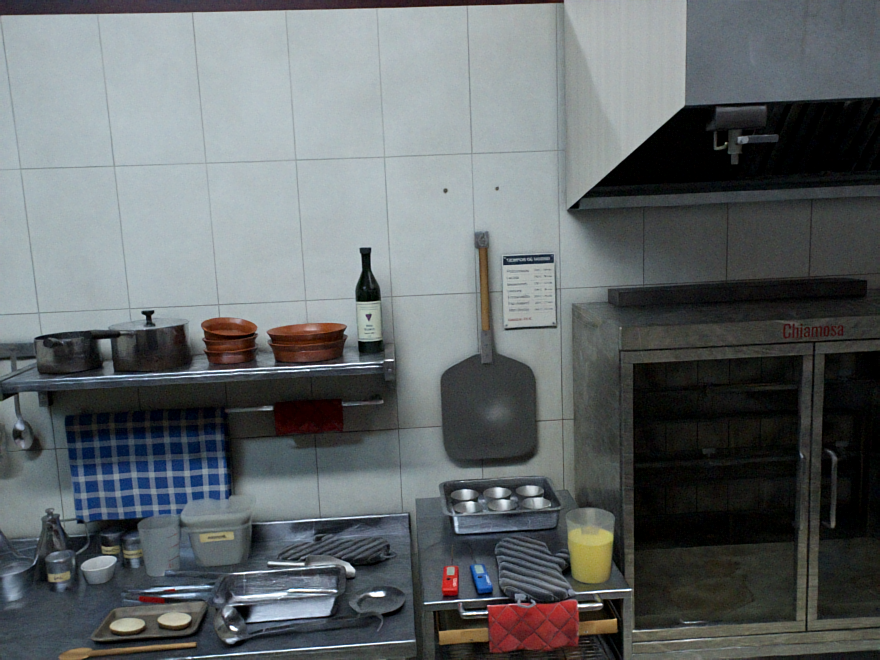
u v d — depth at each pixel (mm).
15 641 1832
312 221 2207
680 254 2285
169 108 2138
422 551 1932
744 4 1299
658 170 2061
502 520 2009
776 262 2306
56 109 2122
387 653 1753
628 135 1630
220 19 2112
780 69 1318
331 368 1996
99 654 1748
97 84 2119
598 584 1728
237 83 2139
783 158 2078
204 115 2146
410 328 2271
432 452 2332
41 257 2178
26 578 2045
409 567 2112
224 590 1954
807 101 1350
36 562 2134
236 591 1956
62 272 2188
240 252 2208
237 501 2219
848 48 1320
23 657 1762
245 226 2198
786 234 2295
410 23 2142
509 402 2294
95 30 2098
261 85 2144
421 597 2317
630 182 2086
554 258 2256
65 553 2086
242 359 2066
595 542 1727
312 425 2217
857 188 2125
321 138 2174
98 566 2159
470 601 1682
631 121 1606
